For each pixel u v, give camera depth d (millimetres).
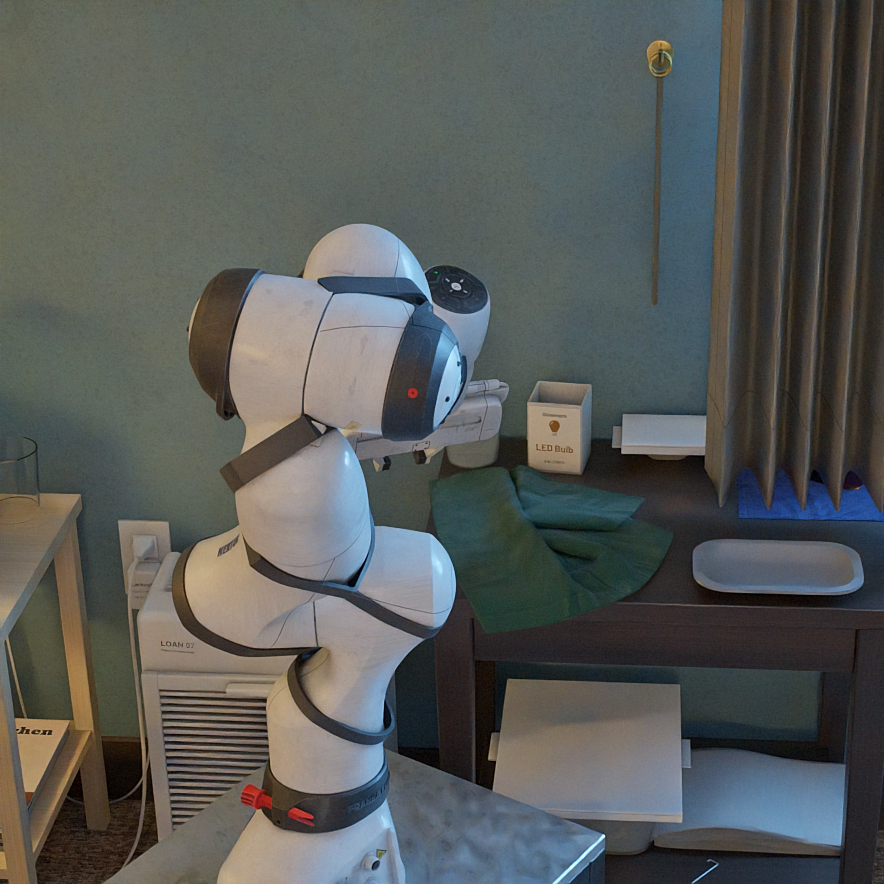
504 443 2519
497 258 2450
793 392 2243
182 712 2475
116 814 2822
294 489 1535
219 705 2506
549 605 2144
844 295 2134
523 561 2214
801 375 2193
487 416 2138
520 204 2416
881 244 2149
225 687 2442
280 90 2385
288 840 1854
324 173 2425
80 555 2696
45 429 2618
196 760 2497
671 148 2367
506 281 2461
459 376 1546
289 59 2368
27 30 2385
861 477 2278
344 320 1515
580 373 2505
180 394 2575
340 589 1663
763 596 2145
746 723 2703
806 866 2386
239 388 1537
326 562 1621
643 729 2499
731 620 2136
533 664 2697
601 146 2375
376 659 1792
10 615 2316
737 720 2703
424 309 1555
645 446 2414
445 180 2413
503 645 2217
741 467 2308
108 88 2406
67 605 2632
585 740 2479
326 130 2401
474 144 2390
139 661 2761
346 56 2359
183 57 2380
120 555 2690
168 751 2497
